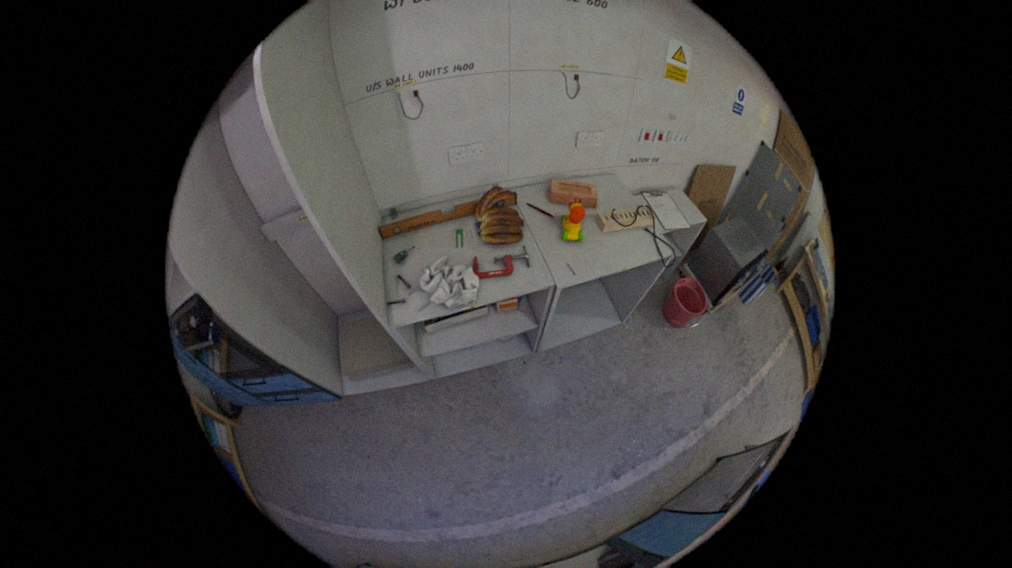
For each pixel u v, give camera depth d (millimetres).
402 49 668
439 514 1179
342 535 944
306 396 1270
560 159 1270
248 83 425
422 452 1411
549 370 1706
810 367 1140
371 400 1578
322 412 1494
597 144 1226
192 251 418
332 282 1466
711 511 543
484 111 975
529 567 929
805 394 1114
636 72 914
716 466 1064
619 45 791
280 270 1091
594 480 1290
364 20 507
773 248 1896
